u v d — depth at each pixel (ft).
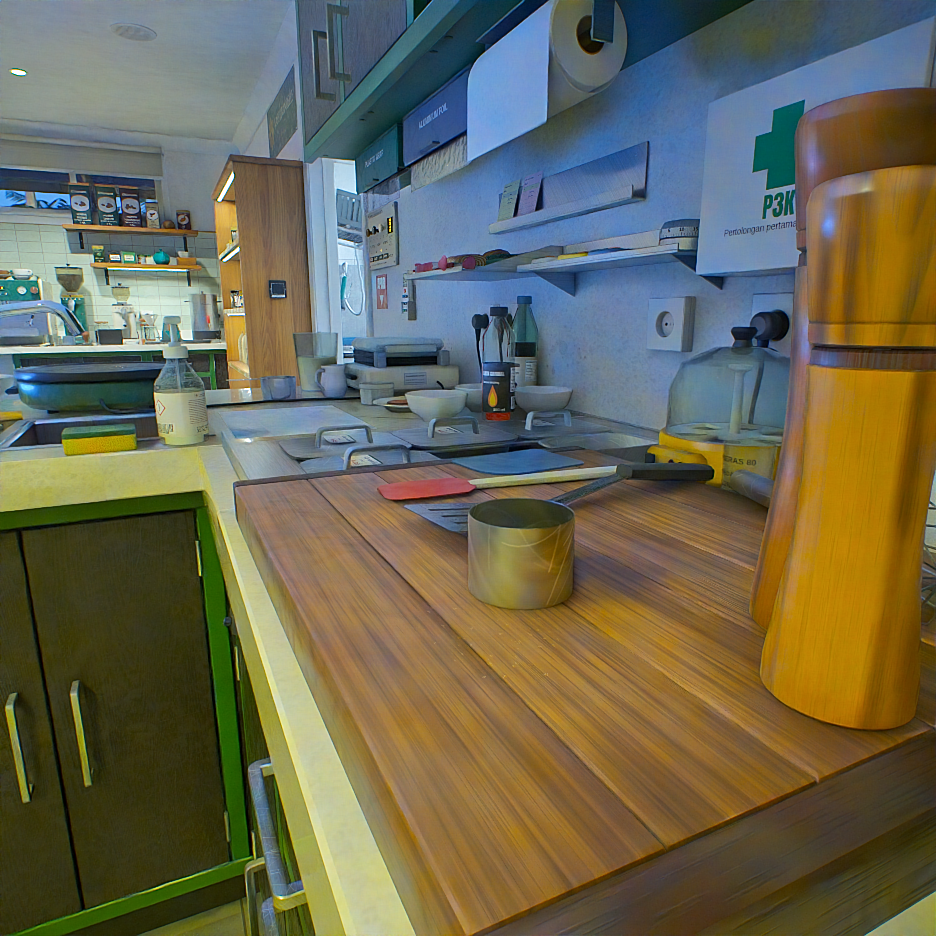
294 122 11.094
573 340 4.289
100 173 15.755
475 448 3.145
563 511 1.247
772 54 2.756
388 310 7.639
